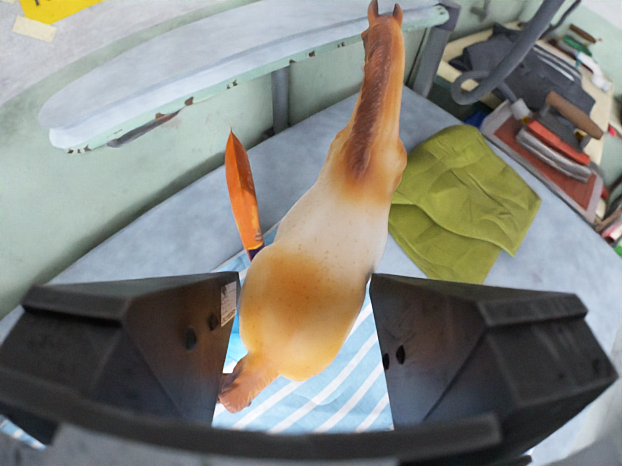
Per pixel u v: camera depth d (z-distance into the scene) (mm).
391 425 314
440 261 424
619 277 422
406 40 737
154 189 518
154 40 273
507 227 438
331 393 334
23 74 245
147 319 53
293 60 310
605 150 1234
